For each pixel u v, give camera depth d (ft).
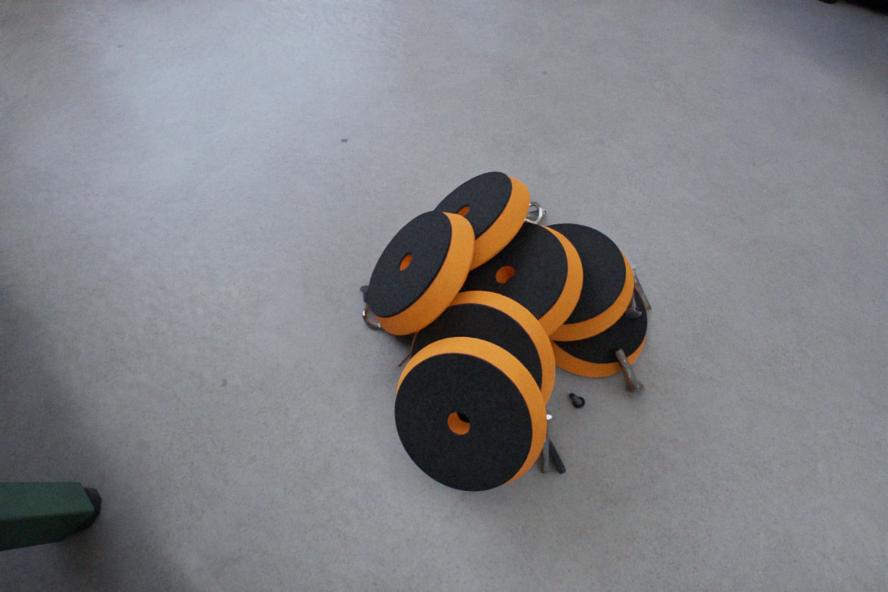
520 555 1.110
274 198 1.721
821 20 2.611
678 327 1.457
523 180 1.790
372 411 1.300
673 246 1.633
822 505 1.169
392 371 1.365
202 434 1.252
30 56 2.261
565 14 2.507
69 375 1.332
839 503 1.171
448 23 2.420
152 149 1.865
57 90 2.095
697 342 1.429
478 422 1.052
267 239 1.617
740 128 2.008
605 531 1.140
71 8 2.534
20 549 1.080
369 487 1.191
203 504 1.156
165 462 1.209
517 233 1.318
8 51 2.292
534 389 1.040
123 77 2.146
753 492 1.189
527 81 2.145
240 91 2.078
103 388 1.314
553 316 1.159
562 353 1.328
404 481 1.201
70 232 1.626
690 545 1.121
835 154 1.937
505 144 1.900
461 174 1.801
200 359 1.372
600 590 1.069
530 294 1.195
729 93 2.151
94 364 1.354
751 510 1.165
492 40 2.335
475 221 1.300
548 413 1.202
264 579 1.070
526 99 2.069
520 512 1.164
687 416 1.302
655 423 1.290
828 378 1.367
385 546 1.117
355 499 1.174
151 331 1.418
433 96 2.066
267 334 1.421
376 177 1.785
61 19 2.466
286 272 1.544
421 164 1.827
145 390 1.315
